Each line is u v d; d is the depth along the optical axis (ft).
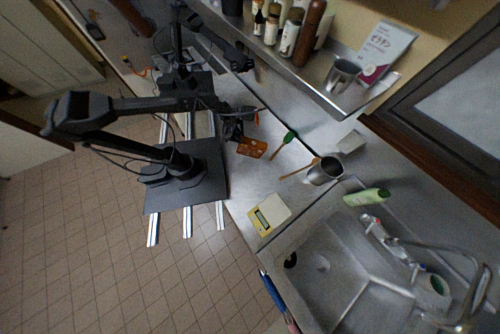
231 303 3.501
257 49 1.561
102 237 3.988
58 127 0.833
